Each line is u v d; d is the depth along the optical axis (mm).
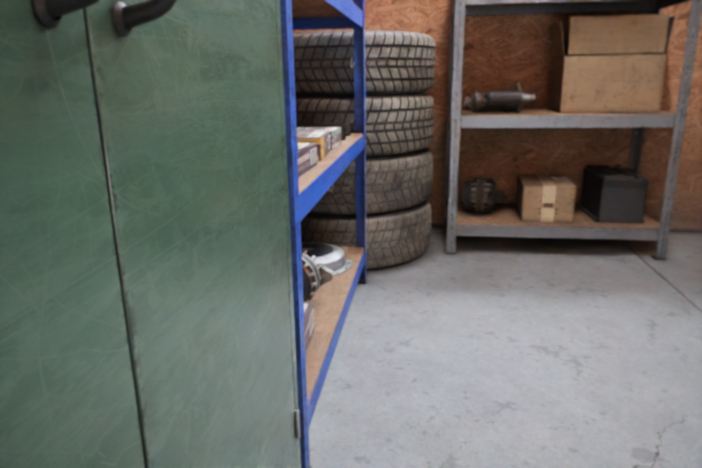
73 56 308
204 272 499
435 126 2452
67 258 306
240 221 593
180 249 448
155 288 408
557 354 1399
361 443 1073
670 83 2278
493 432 1099
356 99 1758
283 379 794
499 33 2313
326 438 1089
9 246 263
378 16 2359
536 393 1230
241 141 590
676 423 1118
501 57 2337
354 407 1189
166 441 432
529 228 2121
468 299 1747
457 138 2063
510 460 1019
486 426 1118
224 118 539
